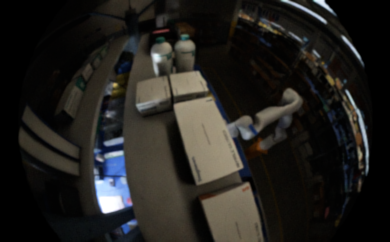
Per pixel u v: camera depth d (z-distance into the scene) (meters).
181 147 0.356
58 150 0.133
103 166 0.812
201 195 0.275
